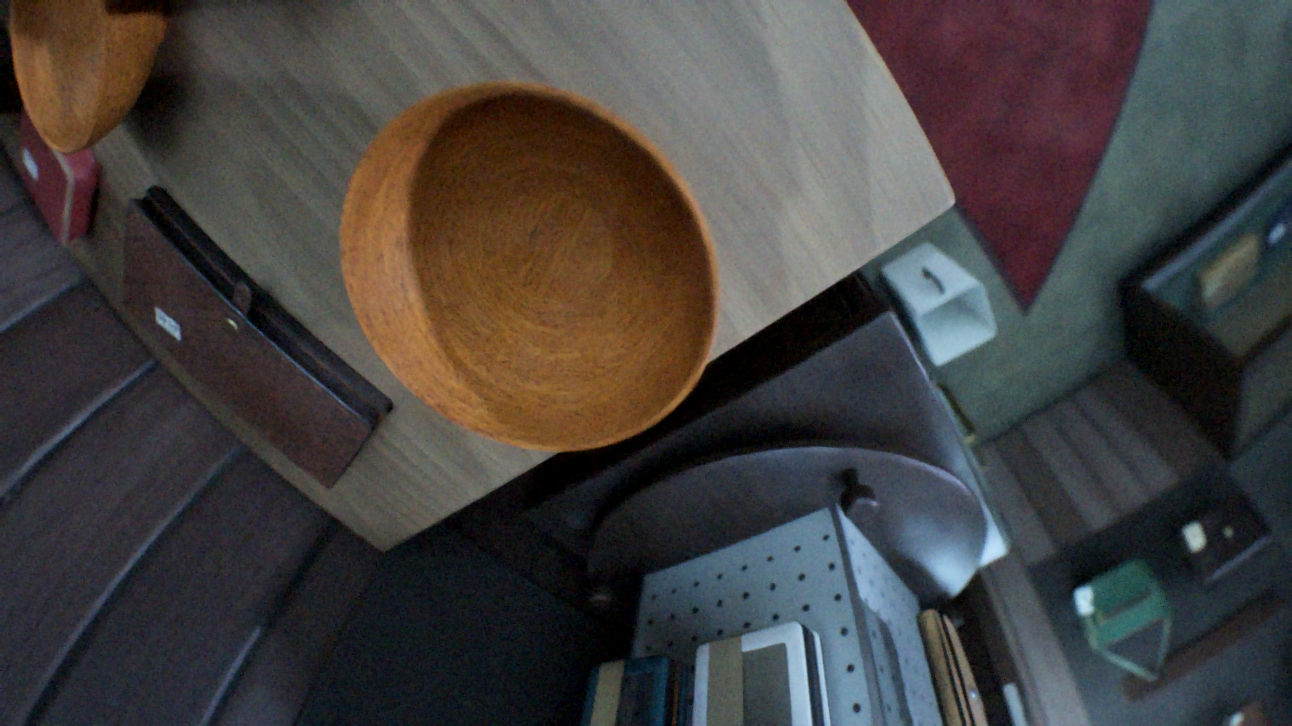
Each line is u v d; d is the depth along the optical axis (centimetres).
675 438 38.3
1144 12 60.1
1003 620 89.2
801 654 21.0
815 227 15.8
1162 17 59.3
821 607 27.7
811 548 31.9
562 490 44.5
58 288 20.1
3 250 16.3
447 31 13.5
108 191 18.1
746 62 13.2
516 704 34.1
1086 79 72.3
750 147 14.7
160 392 25.0
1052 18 67.8
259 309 19.8
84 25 11.2
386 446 25.5
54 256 20.3
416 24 13.4
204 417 27.2
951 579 38.3
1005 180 88.1
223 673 19.6
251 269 19.8
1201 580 56.4
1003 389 117.9
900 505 33.0
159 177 17.4
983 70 77.2
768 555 34.2
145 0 10.0
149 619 17.6
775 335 39.2
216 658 19.8
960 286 80.4
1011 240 95.0
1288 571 38.8
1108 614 64.6
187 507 23.4
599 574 42.8
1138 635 61.4
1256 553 44.8
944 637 22.7
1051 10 67.0
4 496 12.6
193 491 24.2
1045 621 81.1
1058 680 69.2
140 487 21.1
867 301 33.5
